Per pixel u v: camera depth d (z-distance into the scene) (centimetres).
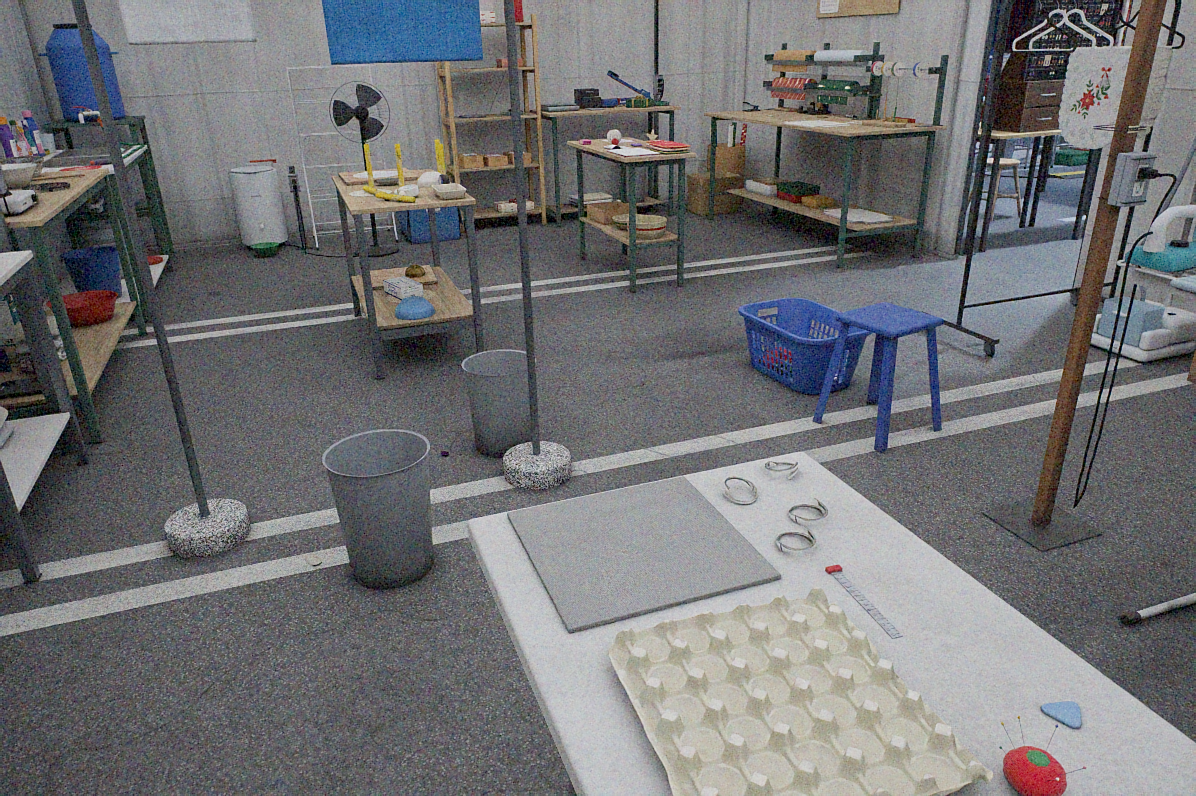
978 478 285.8
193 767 178.6
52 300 305.4
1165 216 194.1
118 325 405.2
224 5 212.4
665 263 572.6
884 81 598.2
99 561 252.2
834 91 600.7
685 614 105.0
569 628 101.9
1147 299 437.5
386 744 183.2
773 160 749.0
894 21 579.1
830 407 343.6
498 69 646.7
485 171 718.1
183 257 626.2
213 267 594.6
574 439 321.8
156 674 205.7
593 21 703.4
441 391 370.0
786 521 124.6
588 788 81.0
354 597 232.6
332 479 223.9
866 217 572.9
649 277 539.7
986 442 310.7
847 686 87.4
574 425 333.6
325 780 174.6
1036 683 92.4
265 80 635.3
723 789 79.9
